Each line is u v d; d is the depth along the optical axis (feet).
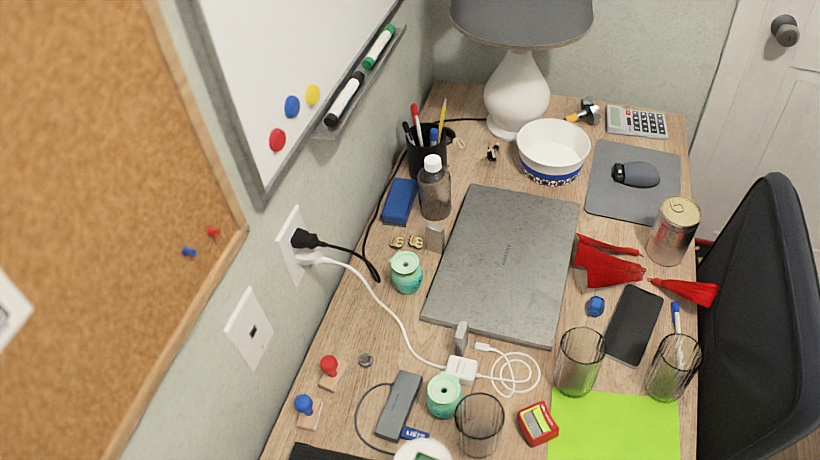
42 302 1.187
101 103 1.280
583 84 4.262
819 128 4.023
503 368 2.695
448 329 2.871
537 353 2.738
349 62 2.776
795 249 2.135
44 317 1.198
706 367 2.555
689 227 2.780
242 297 2.220
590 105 3.889
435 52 4.454
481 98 4.237
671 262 3.005
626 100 4.244
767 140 4.303
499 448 2.415
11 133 1.036
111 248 1.404
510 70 3.523
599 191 3.464
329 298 3.187
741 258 2.490
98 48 1.231
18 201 1.083
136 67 1.376
